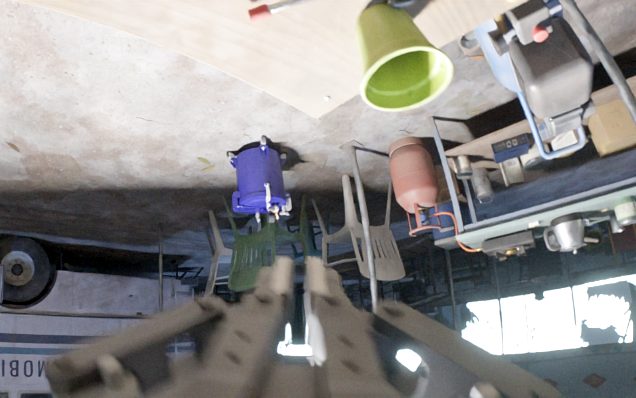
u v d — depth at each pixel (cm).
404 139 176.4
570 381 350.9
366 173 230.7
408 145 174.7
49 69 129.2
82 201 290.4
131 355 8.4
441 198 209.8
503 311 738.8
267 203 183.3
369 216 332.4
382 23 23.1
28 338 371.1
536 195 238.5
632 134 61.0
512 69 52.2
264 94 150.5
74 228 372.3
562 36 32.4
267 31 29.7
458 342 6.2
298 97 40.3
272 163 189.7
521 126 106.2
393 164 182.4
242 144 198.8
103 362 7.9
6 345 355.7
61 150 200.8
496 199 261.1
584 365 357.0
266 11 25.4
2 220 335.3
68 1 25.5
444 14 22.9
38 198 279.0
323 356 6.3
